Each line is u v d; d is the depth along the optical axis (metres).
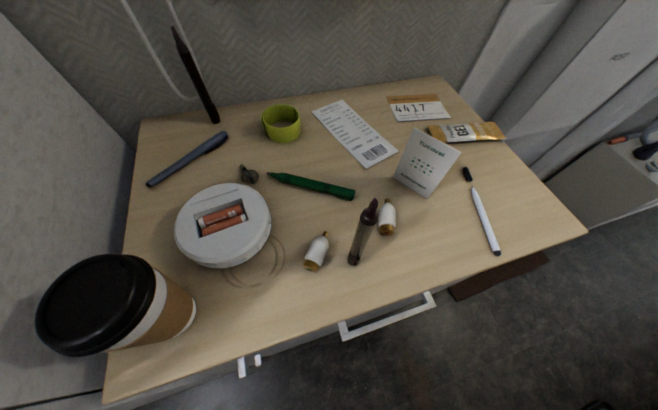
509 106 0.752
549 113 0.752
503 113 0.777
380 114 0.425
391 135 0.397
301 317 0.246
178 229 0.251
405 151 0.301
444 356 1.004
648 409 0.943
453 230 0.308
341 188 0.318
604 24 0.514
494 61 0.515
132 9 0.283
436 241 0.299
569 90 0.679
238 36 0.339
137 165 0.338
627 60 0.646
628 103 0.933
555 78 0.621
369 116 0.421
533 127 0.804
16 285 0.203
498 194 0.343
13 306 0.197
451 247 0.296
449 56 0.477
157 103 0.380
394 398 0.922
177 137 0.371
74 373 0.231
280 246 0.285
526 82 0.689
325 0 0.335
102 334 0.140
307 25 0.354
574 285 1.193
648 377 1.000
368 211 0.174
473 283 1.163
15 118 0.236
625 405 0.946
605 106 0.992
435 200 0.332
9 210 0.211
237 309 0.247
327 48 0.391
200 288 0.256
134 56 0.321
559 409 0.929
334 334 1.027
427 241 0.298
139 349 0.225
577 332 1.079
